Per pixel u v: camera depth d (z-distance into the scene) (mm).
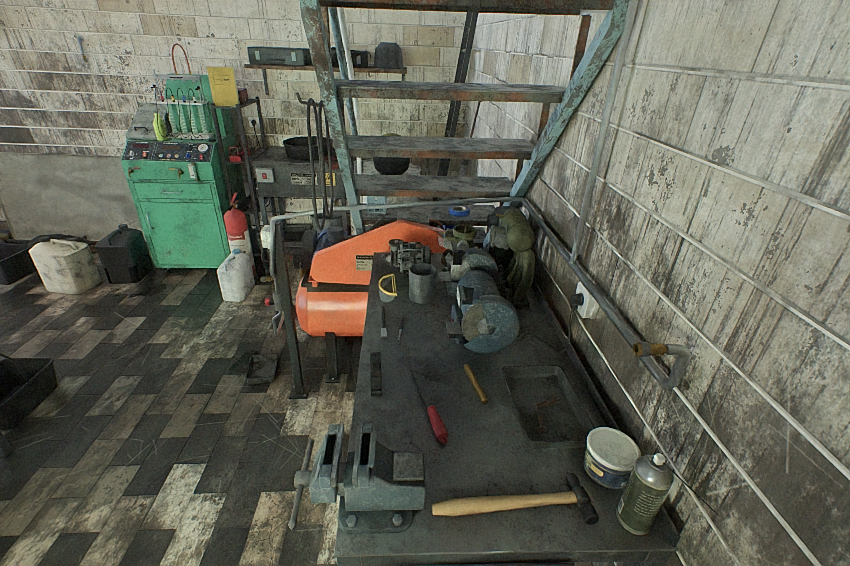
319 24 1030
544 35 1692
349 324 2310
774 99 655
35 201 3896
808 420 599
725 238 746
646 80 989
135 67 3443
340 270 2146
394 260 1718
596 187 1230
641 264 999
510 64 2209
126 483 1896
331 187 1585
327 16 1205
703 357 798
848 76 552
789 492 628
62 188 3858
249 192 3964
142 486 1884
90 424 2172
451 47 3450
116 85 3501
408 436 1041
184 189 3173
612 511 891
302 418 2234
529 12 1231
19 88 3492
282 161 3251
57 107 3566
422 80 3559
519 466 977
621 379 1086
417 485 831
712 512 777
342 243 2102
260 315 3047
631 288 1041
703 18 809
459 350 1337
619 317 1097
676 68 884
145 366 2553
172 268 3619
